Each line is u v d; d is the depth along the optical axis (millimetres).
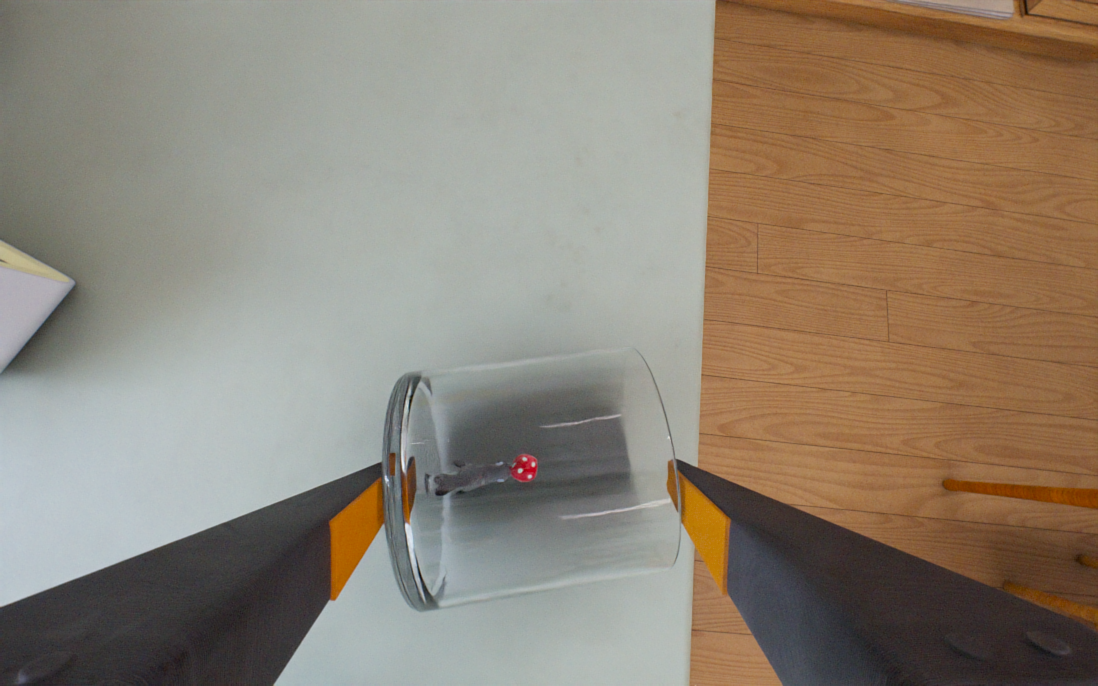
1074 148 1408
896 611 71
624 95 258
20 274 179
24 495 193
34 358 204
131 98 233
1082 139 1418
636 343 229
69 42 236
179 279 216
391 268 226
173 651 61
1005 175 1366
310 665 189
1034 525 1156
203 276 218
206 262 219
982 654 61
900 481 1149
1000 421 1205
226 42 243
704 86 263
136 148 227
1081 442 1212
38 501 193
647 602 205
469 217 235
